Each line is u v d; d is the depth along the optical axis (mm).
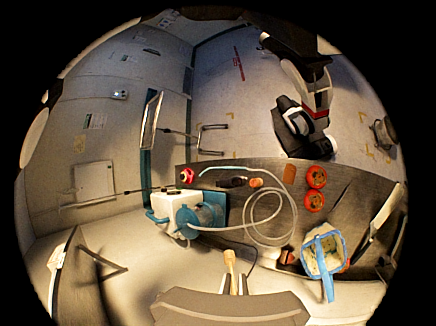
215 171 533
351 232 181
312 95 168
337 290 138
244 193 464
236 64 833
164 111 1237
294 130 612
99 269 291
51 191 297
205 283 351
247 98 997
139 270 373
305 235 312
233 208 512
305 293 214
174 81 1141
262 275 364
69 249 119
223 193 501
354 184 164
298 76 131
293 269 332
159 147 1344
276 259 412
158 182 1437
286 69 141
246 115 1087
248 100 1000
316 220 290
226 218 547
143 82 789
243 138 1199
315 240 212
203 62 1102
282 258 345
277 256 408
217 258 497
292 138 743
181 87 1290
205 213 423
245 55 666
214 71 1080
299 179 314
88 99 346
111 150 849
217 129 1381
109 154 842
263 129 1022
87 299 82
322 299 150
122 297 215
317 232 245
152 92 955
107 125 709
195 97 1461
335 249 219
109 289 221
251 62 699
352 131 332
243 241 509
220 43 684
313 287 221
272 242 418
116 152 904
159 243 602
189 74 1283
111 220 860
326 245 260
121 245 521
